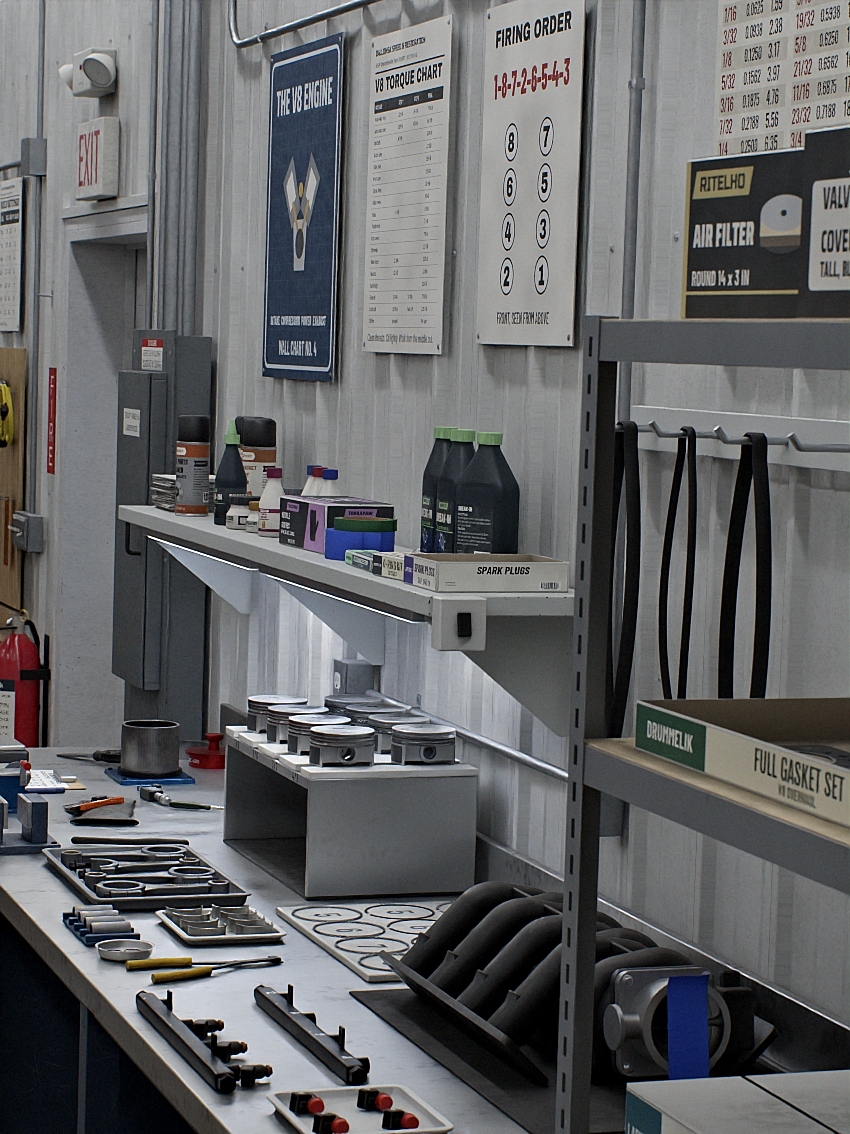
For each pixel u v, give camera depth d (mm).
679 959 3316
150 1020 3529
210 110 6189
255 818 4826
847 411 3349
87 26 7455
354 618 4947
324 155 5332
